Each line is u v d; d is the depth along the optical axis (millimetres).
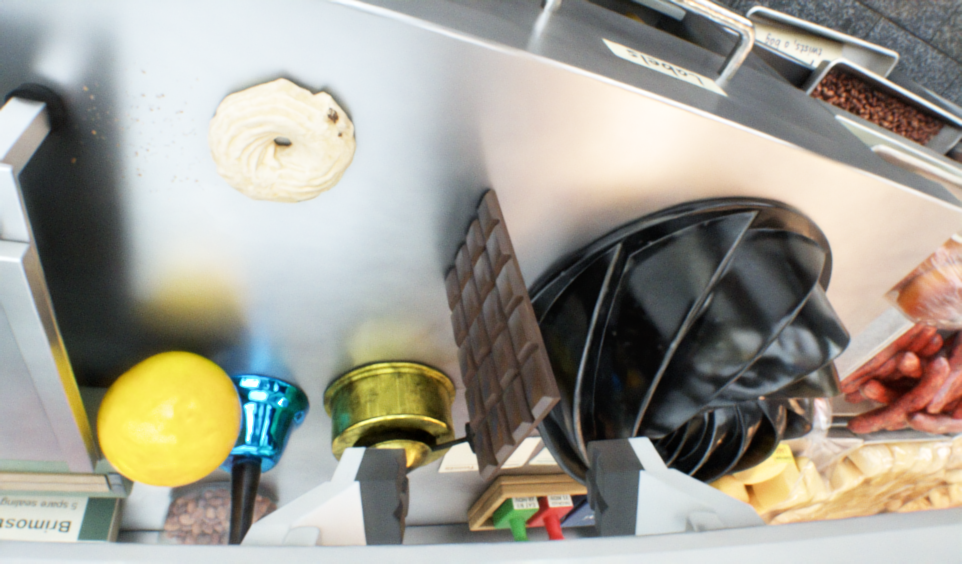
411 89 220
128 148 214
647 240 305
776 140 276
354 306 312
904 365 870
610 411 305
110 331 290
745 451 371
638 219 301
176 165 224
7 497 392
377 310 318
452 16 217
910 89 1114
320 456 440
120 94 197
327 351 338
